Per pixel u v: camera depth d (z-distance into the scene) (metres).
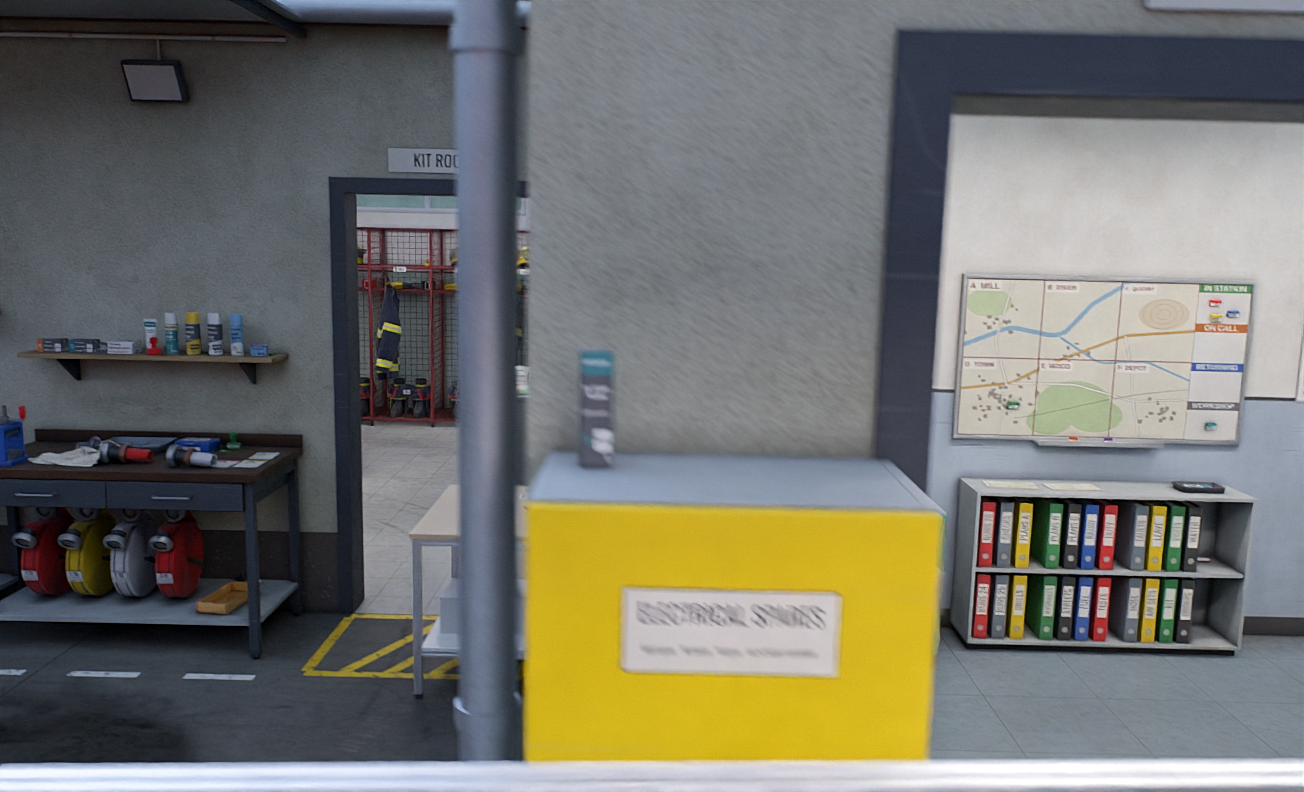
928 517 1.046
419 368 10.870
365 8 4.643
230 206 5.004
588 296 1.271
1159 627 5.020
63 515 5.021
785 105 1.235
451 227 10.642
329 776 0.827
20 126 4.951
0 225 5.025
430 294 10.186
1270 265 5.015
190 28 4.876
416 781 0.820
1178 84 1.222
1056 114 1.388
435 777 0.831
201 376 5.134
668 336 1.278
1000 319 5.046
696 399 1.290
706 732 1.083
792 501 1.077
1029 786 0.838
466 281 1.336
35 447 5.017
